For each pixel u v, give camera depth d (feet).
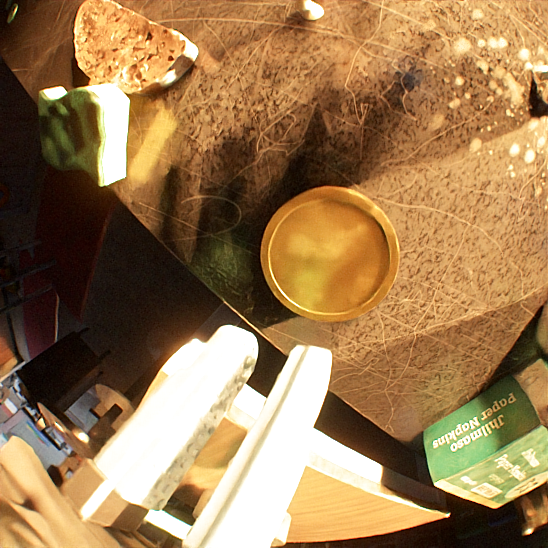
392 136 0.370
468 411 0.509
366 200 0.363
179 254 0.566
